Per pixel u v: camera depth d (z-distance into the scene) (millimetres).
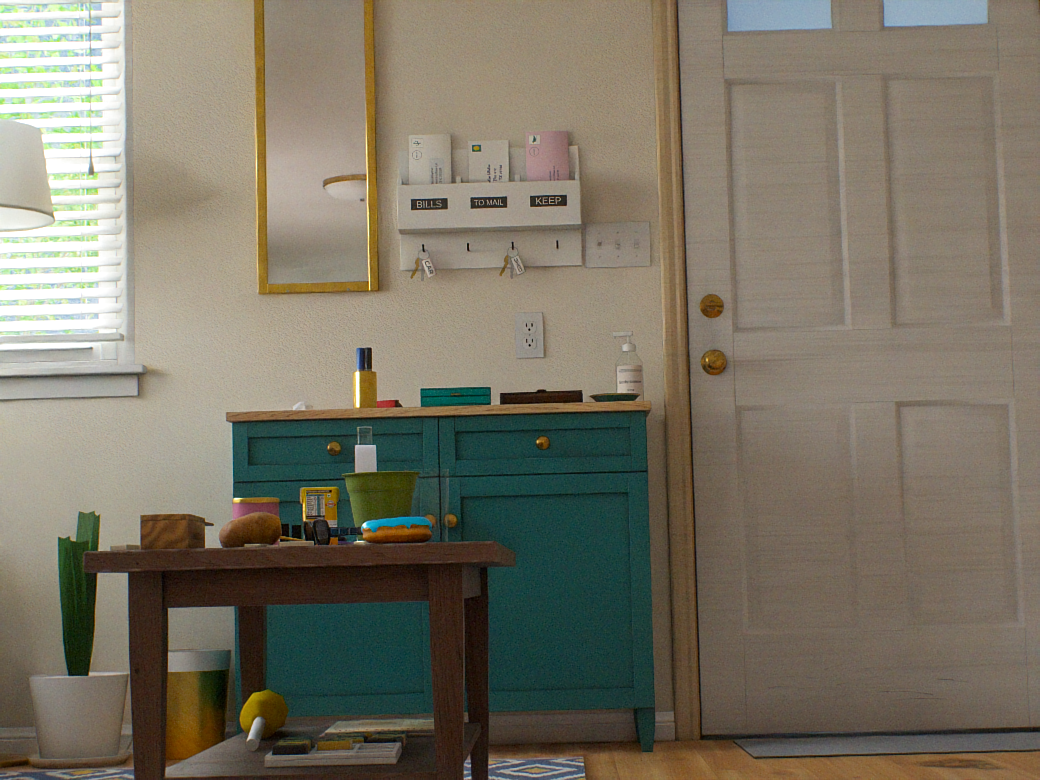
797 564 5108
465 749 3155
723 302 5168
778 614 5098
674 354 5147
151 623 2807
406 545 2761
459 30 5243
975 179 5187
